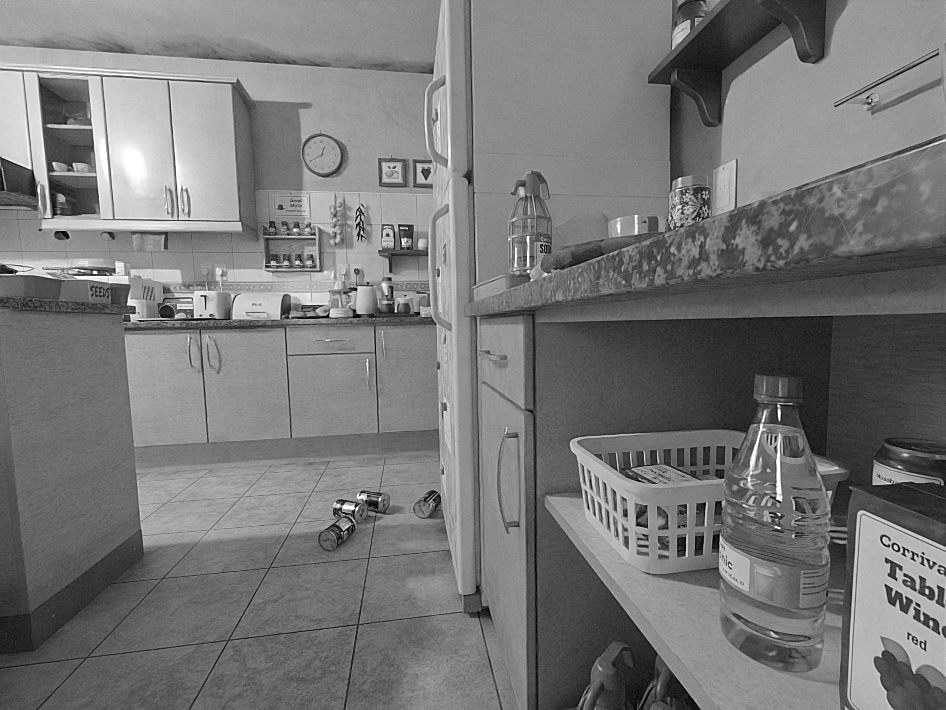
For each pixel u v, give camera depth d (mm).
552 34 1060
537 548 693
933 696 230
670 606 411
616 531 553
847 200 136
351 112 2889
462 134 1046
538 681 712
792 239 155
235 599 1255
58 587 1149
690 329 703
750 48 912
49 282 1152
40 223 2659
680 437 637
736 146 958
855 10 701
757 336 723
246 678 970
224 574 1384
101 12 2317
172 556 1500
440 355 1509
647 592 433
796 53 807
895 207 123
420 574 1361
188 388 2330
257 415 2396
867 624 266
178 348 2307
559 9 1058
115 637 1109
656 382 701
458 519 1126
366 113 2904
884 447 375
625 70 1095
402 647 1054
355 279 2965
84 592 1234
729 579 355
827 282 202
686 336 703
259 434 2405
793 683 321
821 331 741
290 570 1399
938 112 597
